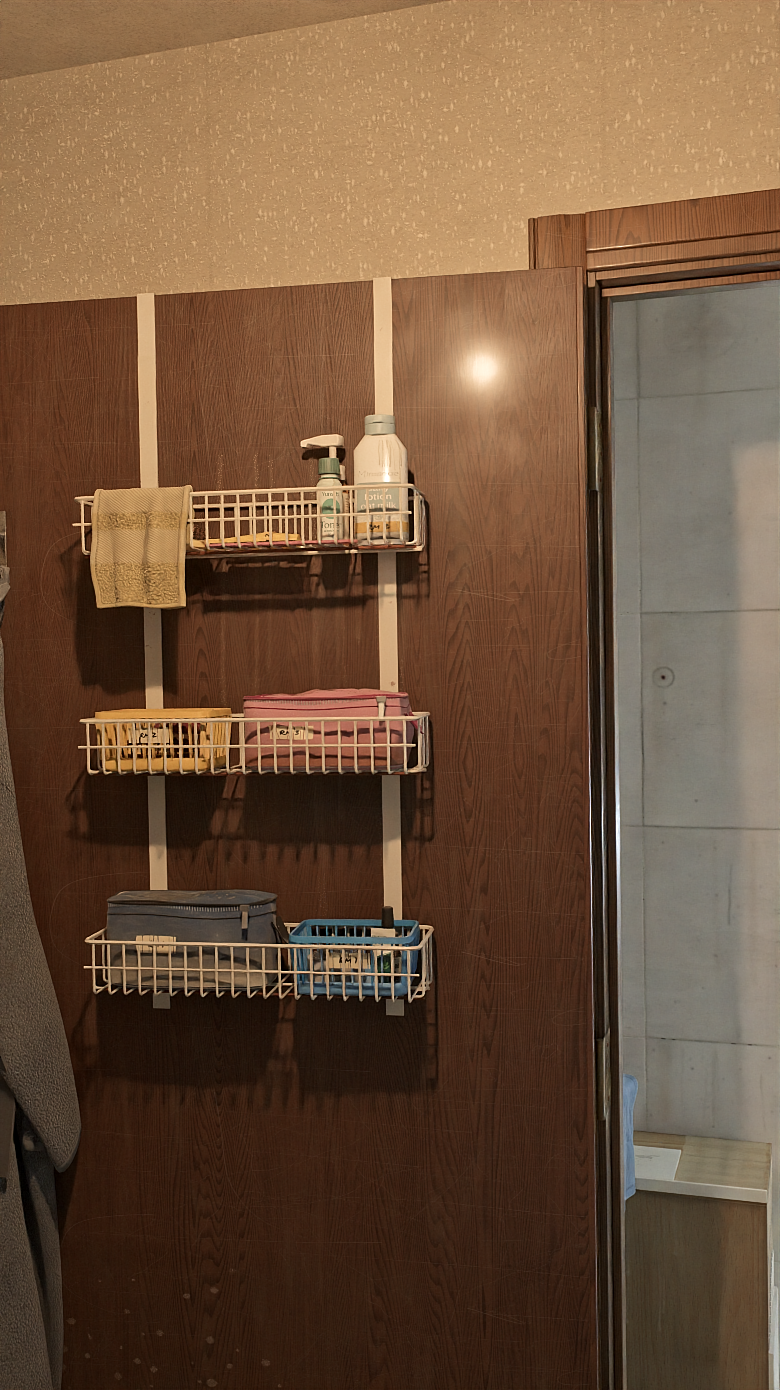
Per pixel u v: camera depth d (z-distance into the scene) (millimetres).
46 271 1850
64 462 1659
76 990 1680
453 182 1666
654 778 2595
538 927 1576
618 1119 1681
